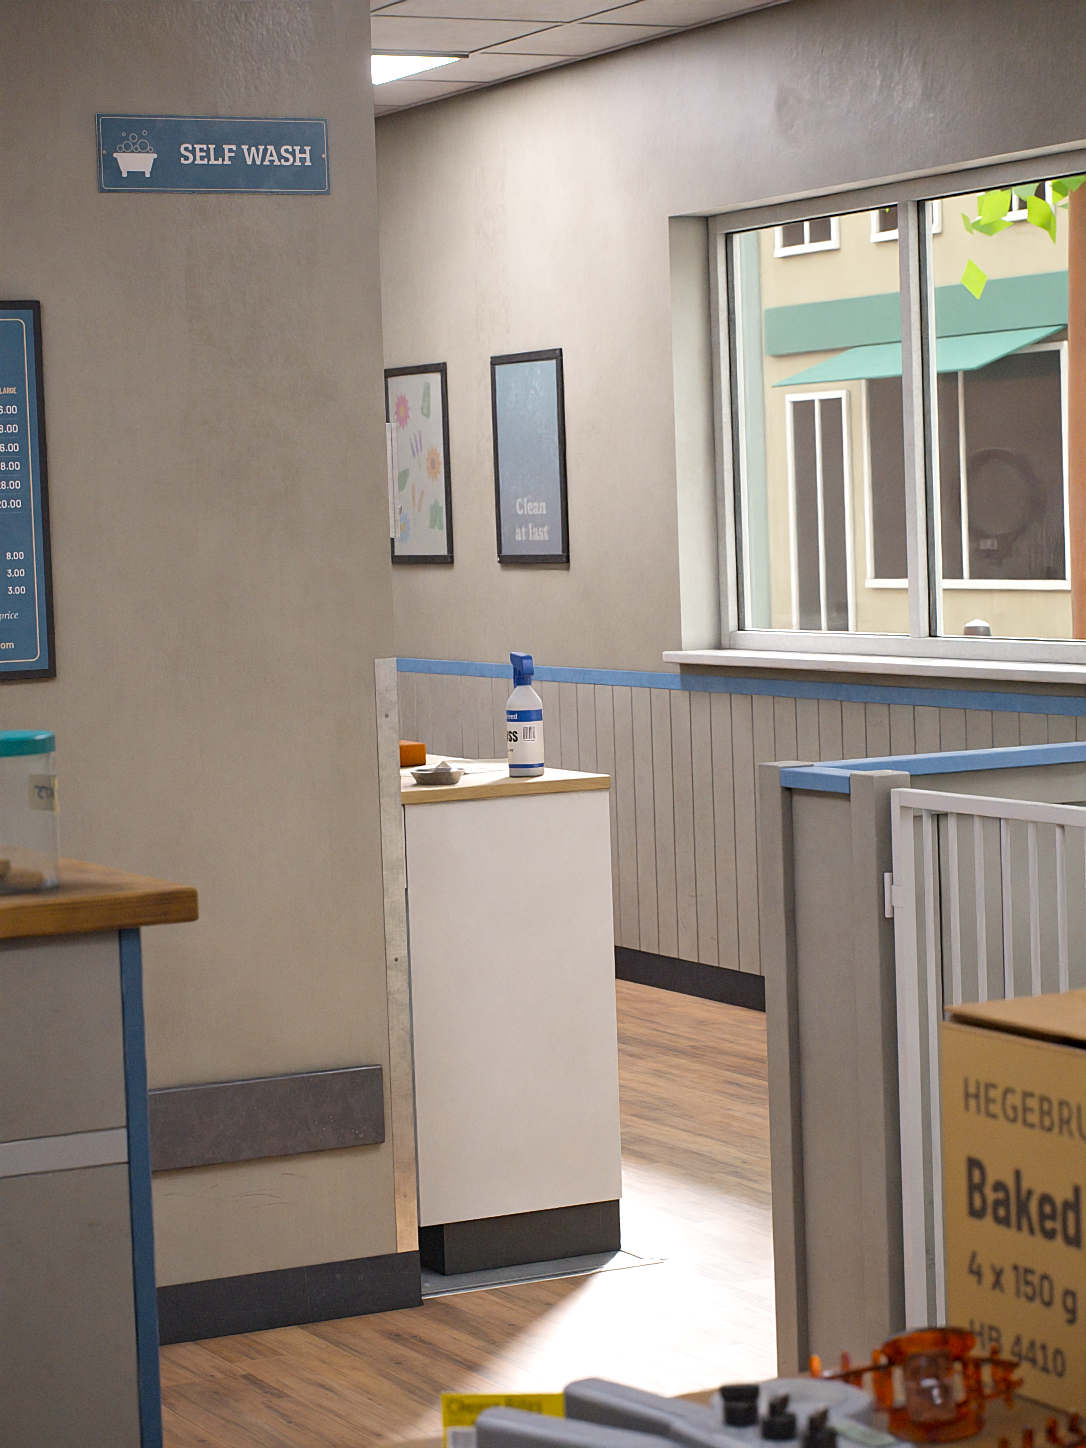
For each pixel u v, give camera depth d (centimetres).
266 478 587.2
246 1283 591.2
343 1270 599.5
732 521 966.8
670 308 961.1
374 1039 600.8
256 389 585.7
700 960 967.2
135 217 574.4
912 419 878.1
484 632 1079.1
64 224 568.8
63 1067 285.0
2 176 563.5
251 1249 591.7
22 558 566.3
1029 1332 191.0
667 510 969.6
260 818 589.2
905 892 461.0
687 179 948.2
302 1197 595.7
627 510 990.6
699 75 938.9
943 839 499.4
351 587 595.3
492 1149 631.4
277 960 591.8
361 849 598.2
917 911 497.8
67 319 569.7
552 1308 601.1
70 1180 285.6
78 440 571.4
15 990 282.8
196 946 584.8
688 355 963.9
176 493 579.8
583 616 1018.9
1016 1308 192.0
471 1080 628.9
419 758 678.1
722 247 961.7
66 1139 285.3
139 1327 289.1
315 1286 597.1
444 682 1106.1
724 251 962.0
